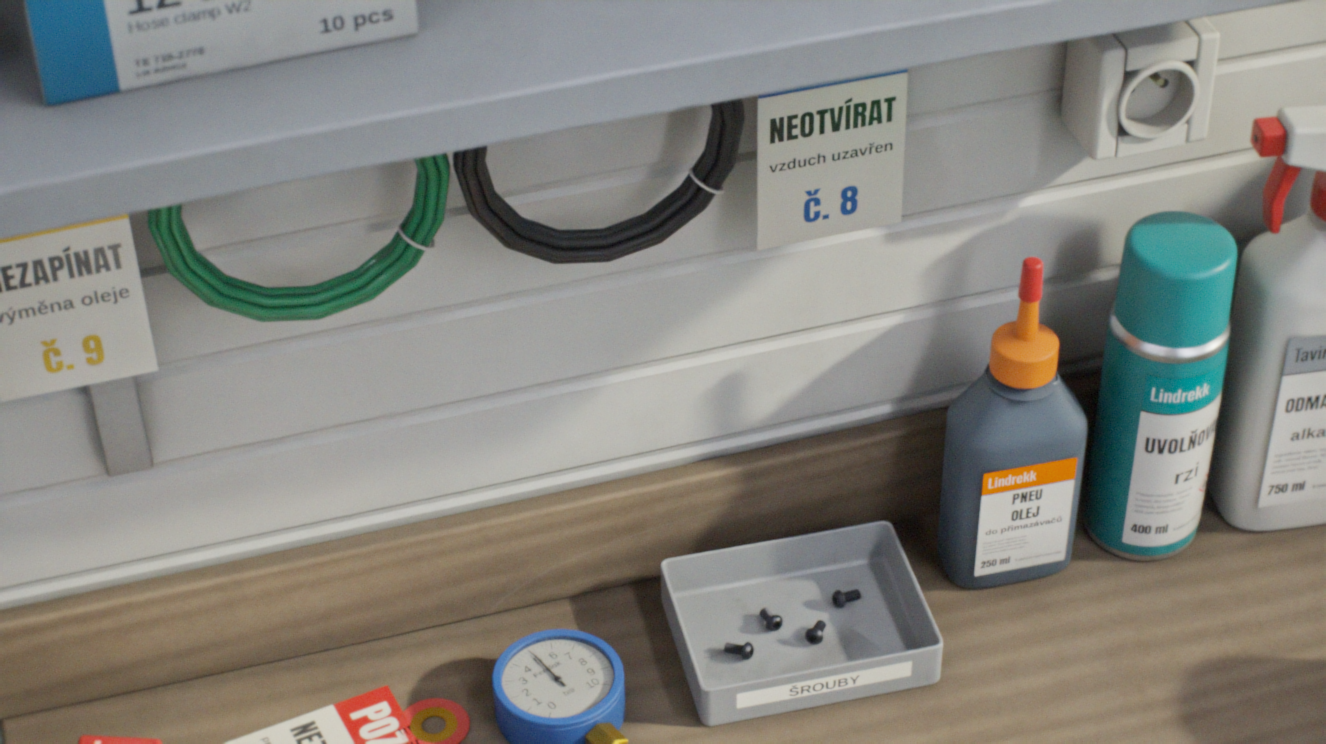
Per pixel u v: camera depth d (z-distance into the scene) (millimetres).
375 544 1231
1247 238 1311
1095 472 1296
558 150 1133
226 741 1216
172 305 1121
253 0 780
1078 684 1237
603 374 1231
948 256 1249
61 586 1207
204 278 1059
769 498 1293
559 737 1193
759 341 1249
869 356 1276
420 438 1217
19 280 1042
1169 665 1245
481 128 784
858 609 1280
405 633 1277
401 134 776
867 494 1314
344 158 775
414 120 774
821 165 1138
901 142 1144
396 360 1182
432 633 1276
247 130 765
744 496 1287
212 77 791
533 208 1150
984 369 1308
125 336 1078
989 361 1305
